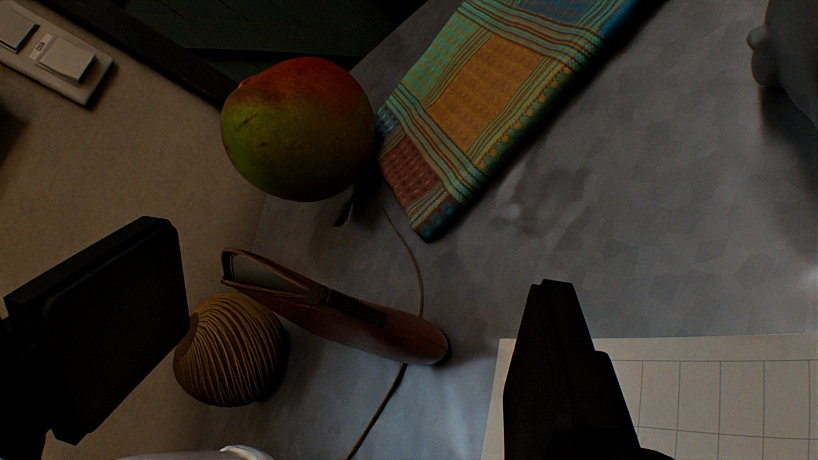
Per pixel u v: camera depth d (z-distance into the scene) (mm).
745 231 155
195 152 558
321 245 407
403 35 460
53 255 415
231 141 293
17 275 388
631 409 162
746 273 150
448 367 239
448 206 273
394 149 349
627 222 195
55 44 461
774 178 153
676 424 148
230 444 386
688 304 162
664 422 152
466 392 224
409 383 255
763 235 150
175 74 557
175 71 557
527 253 230
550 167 241
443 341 230
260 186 318
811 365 124
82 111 475
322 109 301
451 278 264
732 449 132
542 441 61
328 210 425
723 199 166
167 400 446
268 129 284
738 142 169
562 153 239
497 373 214
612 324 182
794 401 124
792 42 122
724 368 144
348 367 304
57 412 75
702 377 148
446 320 254
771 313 139
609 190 208
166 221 100
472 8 346
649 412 157
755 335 140
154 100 541
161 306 100
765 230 150
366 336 218
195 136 565
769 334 137
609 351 178
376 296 313
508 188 259
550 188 235
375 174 385
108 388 86
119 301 86
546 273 216
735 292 151
